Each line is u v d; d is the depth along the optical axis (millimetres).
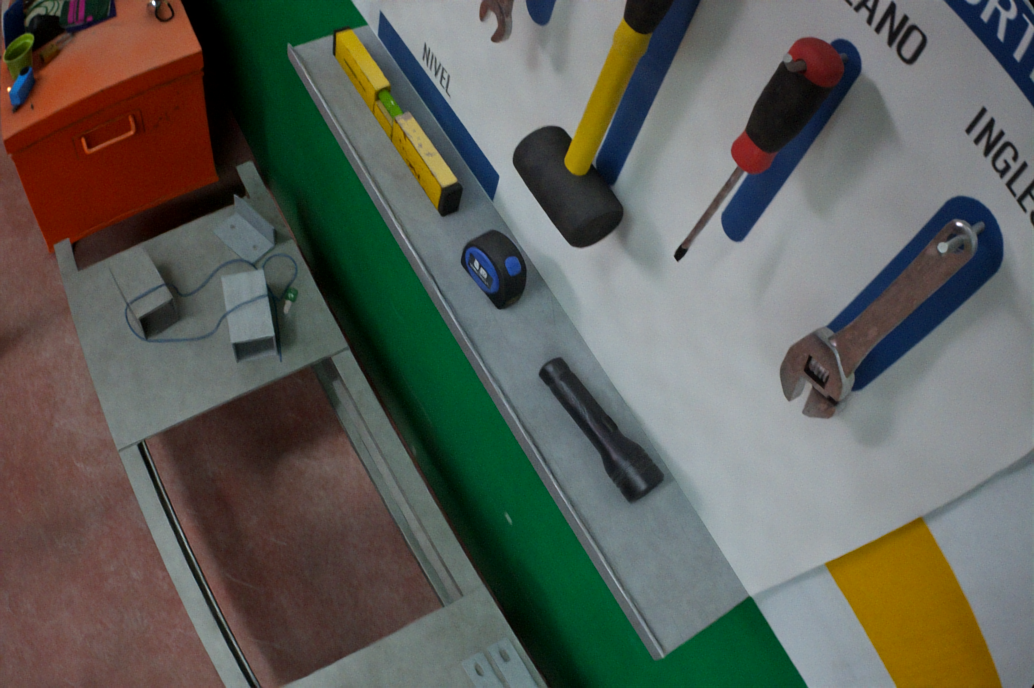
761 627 810
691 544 795
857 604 648
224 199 2068
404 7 924
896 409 514
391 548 1748
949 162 399
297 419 1839
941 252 359
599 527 786
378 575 1715
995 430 436
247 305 1412
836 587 669
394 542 1755
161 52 1504
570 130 733
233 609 1615
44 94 1407
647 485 768
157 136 1671
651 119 626
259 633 1603
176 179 1833
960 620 529
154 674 1505
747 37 497
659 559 782
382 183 922
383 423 1454
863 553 619
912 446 511
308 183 1715
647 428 834
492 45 788
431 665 1270
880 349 508
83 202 1688
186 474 1726
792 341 587
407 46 963
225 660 1208
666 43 570
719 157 576
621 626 1163
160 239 1526
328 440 1832
